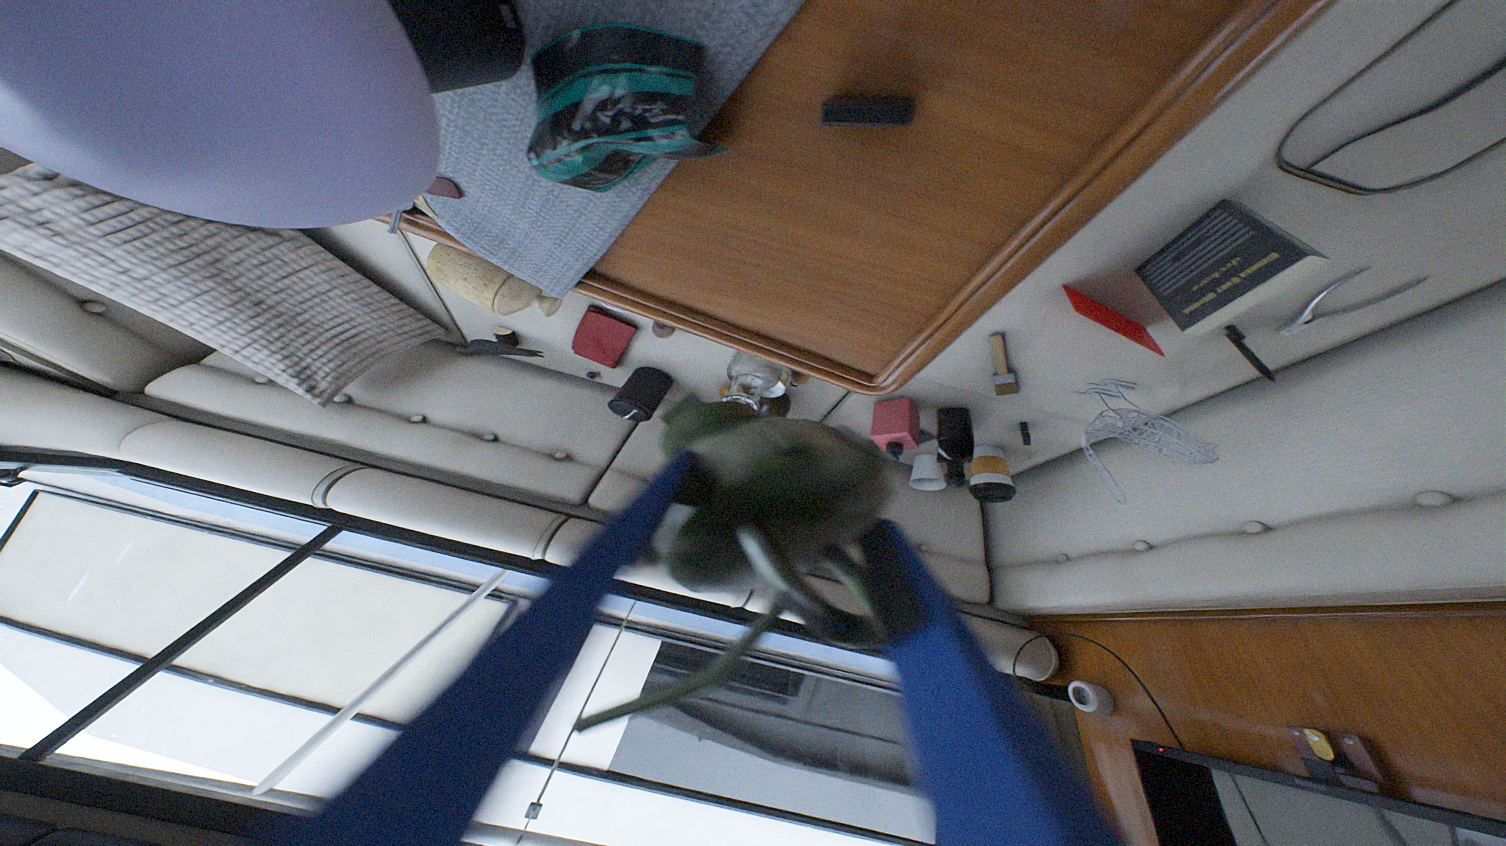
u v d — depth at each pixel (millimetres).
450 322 1008
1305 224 463
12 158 632
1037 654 883
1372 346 572
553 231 413
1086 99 249
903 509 1075
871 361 492
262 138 152
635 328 847
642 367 980
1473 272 470
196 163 152
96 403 803
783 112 288
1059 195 291
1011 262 338
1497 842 382
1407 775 478
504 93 312
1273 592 566
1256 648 637
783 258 391
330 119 159
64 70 123
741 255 398
